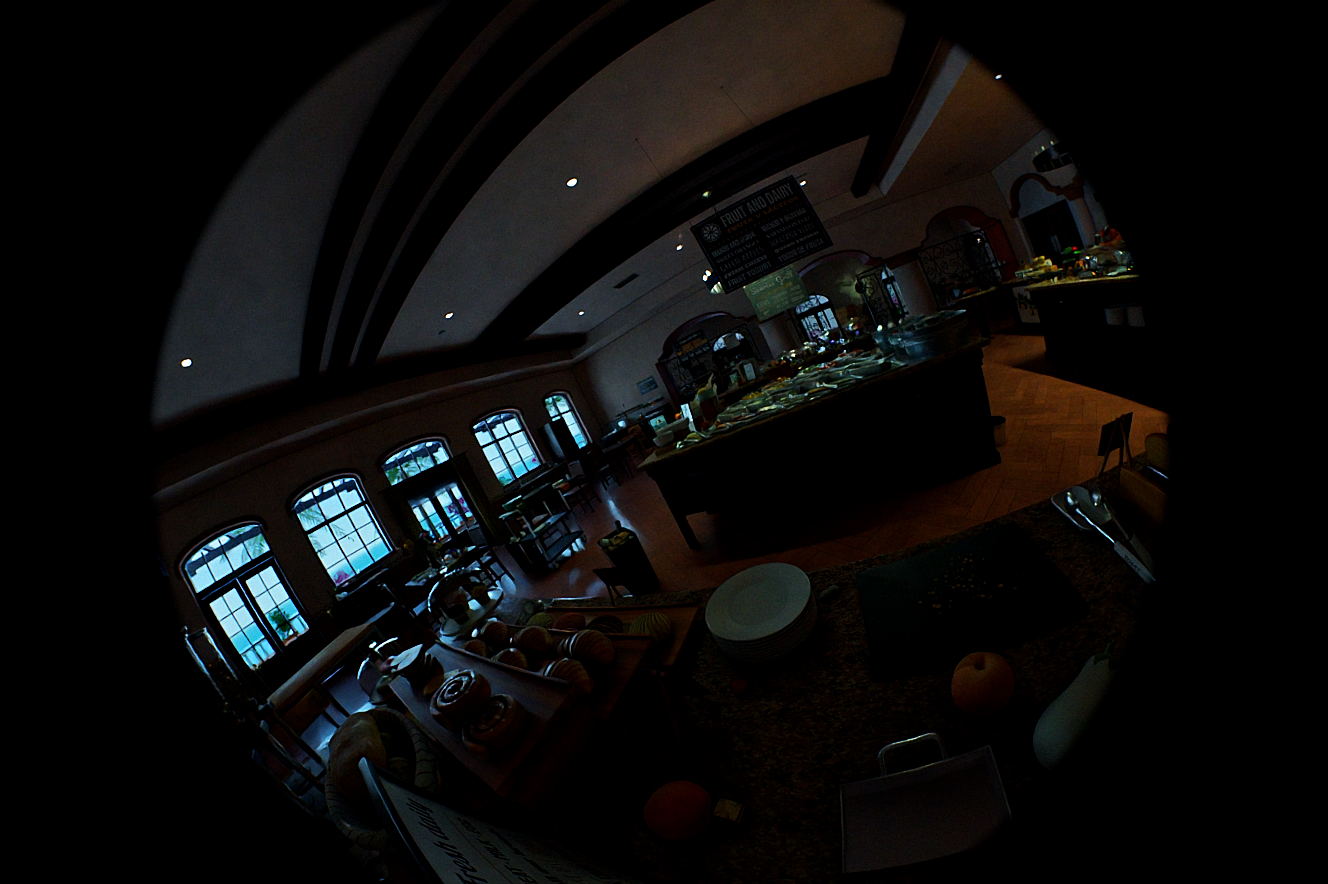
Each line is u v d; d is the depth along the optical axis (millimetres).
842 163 3898
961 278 3847
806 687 379
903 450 1894
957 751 176
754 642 442
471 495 6317
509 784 217
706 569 2451
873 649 368
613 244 4311
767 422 2152
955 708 222
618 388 10261
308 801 237
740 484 2483
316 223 1317
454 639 1005
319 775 335
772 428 2206
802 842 175
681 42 1289
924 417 1760
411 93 837
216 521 2054
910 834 126
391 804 109
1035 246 3796
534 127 1611
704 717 407
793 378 2984
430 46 616
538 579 3773
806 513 2497
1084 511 269
